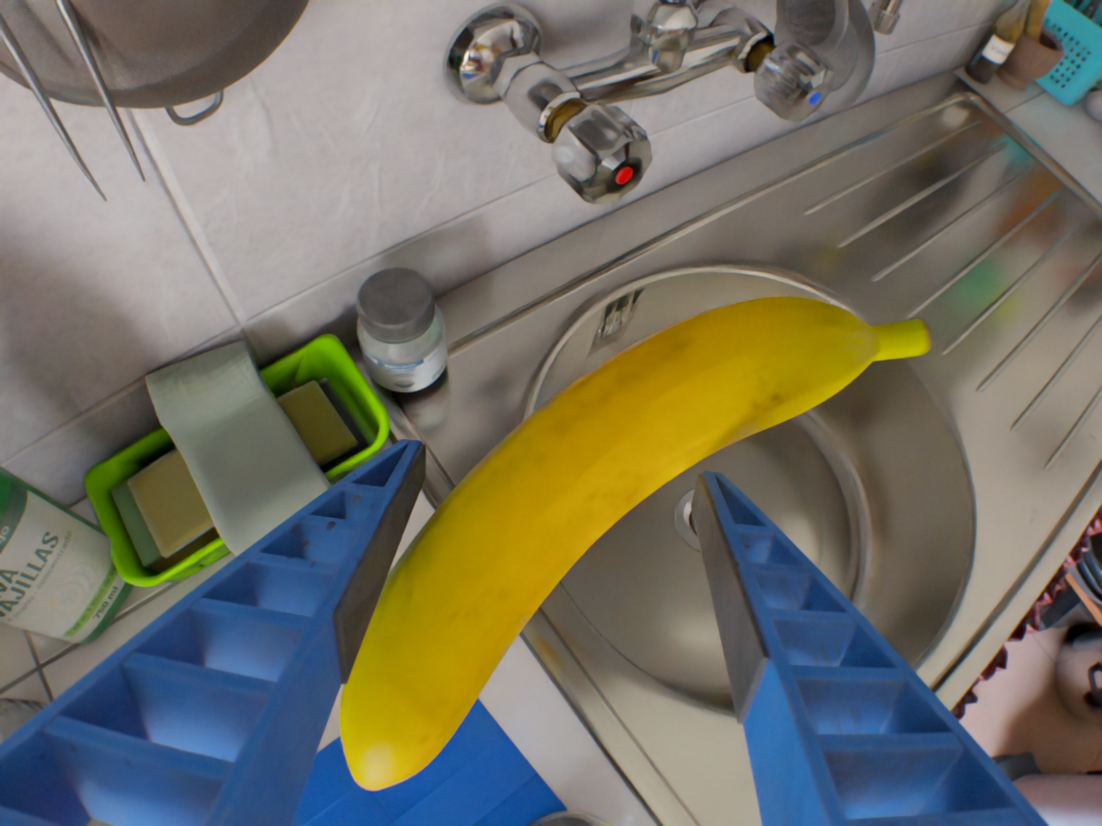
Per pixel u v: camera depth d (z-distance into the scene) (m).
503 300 0.527
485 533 0.125
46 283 0.284
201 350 0.401
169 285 0.342
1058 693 1.238
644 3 0.321
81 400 0.360
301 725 0.077
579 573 0.596
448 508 0.129
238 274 0.372
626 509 0.139
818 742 0.073
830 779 0.068
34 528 0.292
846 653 0.098
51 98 0.197
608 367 0.139
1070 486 0.511
